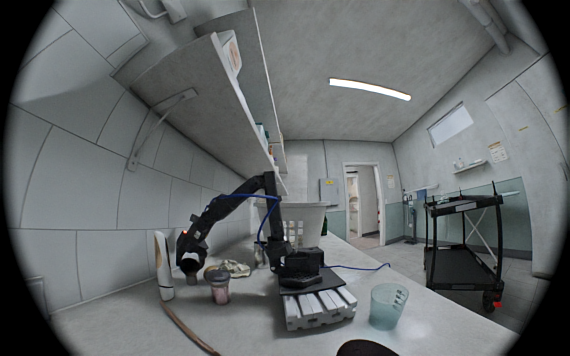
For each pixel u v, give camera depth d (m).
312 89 1.653
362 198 3.851
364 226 3.567
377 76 1.230
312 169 2.881
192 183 0.371
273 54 1.113
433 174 1.547
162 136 0.237
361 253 0.411
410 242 1.770
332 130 2.684
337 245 0.585
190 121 0.272
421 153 1.874
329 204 0.539
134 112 0.140
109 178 0.095
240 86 0.555
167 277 0.121
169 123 0.261
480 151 0.562
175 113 0.229
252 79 0.522
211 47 0.113
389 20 0.499
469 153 0.750
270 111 0.766
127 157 0.137
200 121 0.280
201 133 0.334
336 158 2.925
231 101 0.233
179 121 0.261
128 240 0.112
